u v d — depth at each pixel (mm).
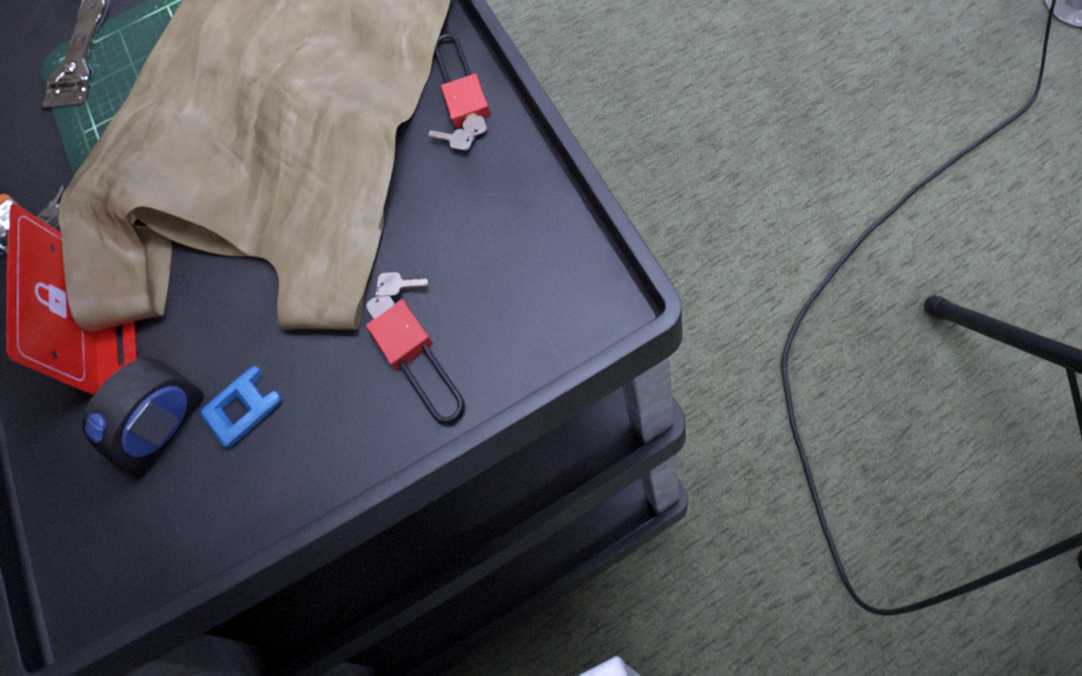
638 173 1732
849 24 1945
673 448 911
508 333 680
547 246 725
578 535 1192
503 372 662
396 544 856
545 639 1251
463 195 754
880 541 1325
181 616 535
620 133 1788
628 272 710
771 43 1918
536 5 1995
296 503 604
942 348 1508
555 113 768
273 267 715
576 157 741
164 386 605
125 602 561
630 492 1226
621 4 1992
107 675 539
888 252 1620
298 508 602
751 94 1839
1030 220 1651
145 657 551
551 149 780
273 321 687
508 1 2003
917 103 1817
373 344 676
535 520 844
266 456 624
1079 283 1571
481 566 829
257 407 634
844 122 1793
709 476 1391
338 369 664
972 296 1564
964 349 1506
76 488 606
